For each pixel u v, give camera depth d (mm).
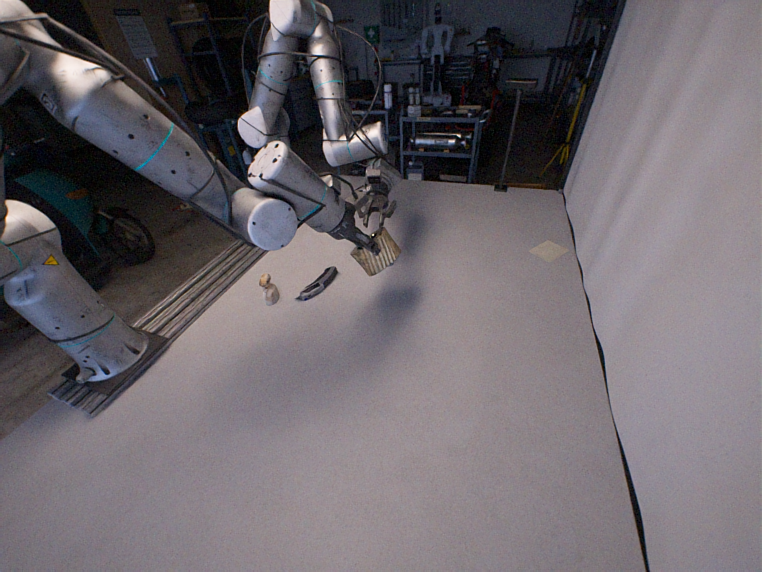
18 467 636
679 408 461
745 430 354
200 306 950
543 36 5575
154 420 699
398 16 6121
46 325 638
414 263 1091
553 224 1227
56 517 562
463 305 914
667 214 577
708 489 389
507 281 983
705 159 499
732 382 380
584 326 822
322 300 974
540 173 3315
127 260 2426
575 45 4187
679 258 525
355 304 949
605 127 1011
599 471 561
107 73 426
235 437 657
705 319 435
